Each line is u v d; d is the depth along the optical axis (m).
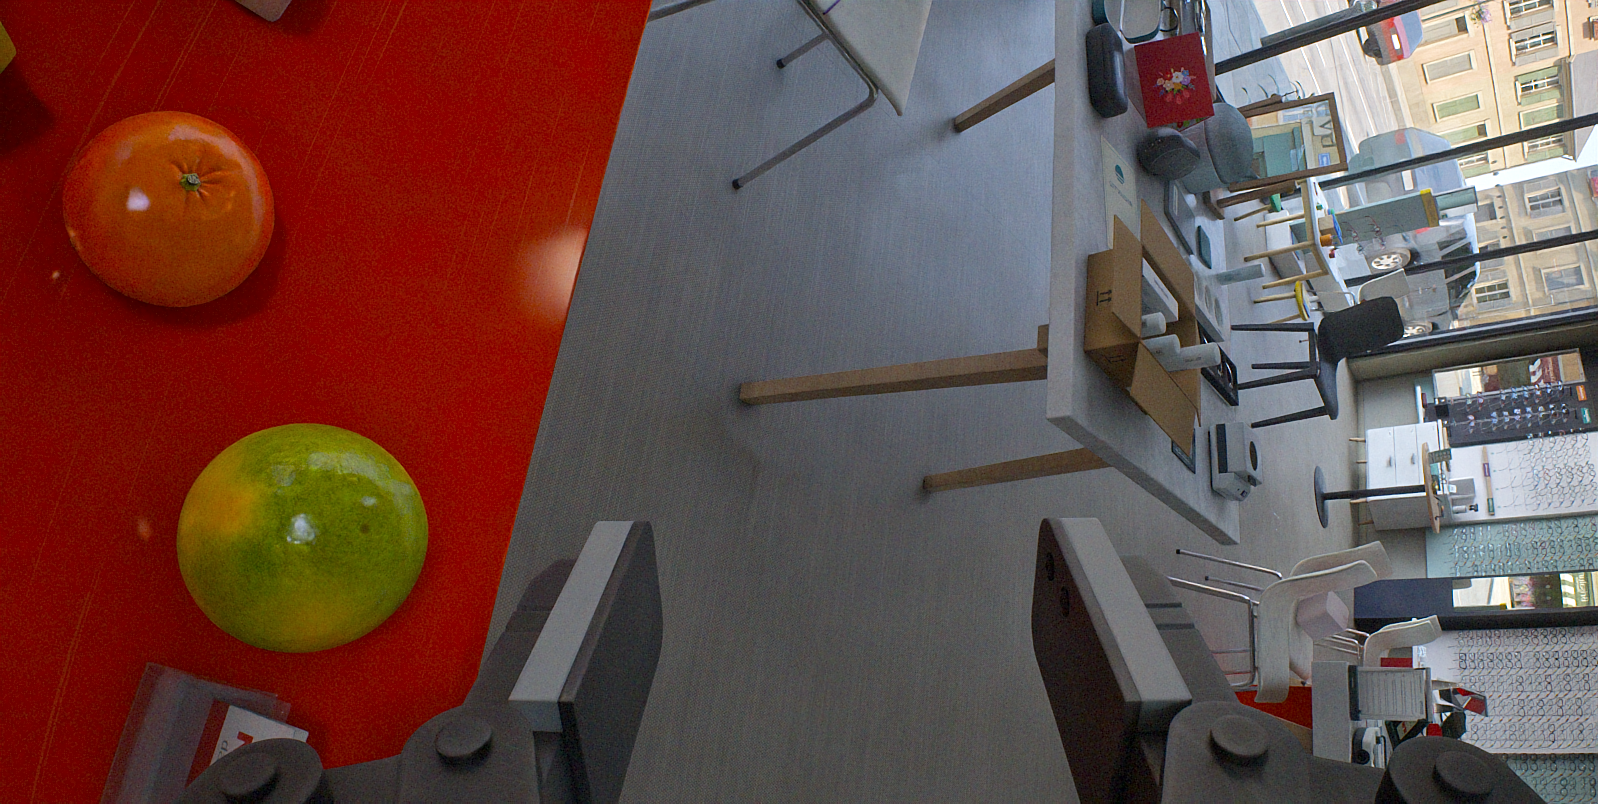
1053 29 3.367
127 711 0.251
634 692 0.105
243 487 0.233
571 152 0.421
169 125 0.248
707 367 1.687
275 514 0.230
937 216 2.449
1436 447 6.793
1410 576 6.703
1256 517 4.581
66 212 0.234
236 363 0.295
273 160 0.313
